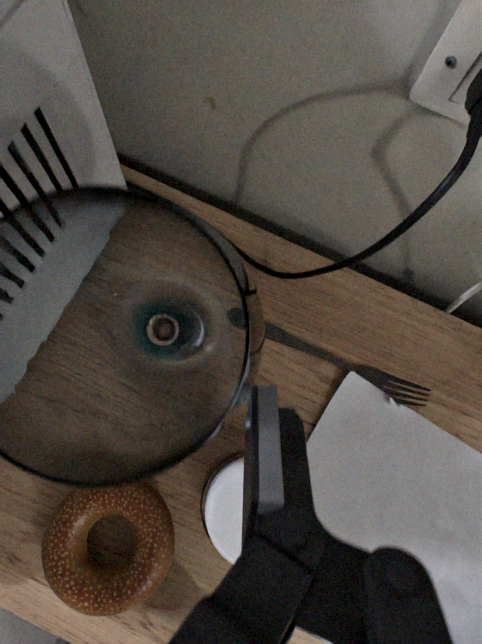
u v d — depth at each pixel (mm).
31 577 348
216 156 434
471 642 360
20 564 350
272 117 353
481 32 225
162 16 312
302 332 424
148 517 336
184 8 298
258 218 507
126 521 339
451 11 229
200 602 63
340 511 380
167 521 342
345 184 388
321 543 77
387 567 75
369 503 383
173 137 437
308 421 400
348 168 368
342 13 255
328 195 412
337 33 267
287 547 76
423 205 241
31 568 350
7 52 212
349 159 358
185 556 361
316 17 264
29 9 213
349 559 80
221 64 327
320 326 427
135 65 368
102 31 350
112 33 347
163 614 348
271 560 74
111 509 338
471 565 377
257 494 86
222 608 65
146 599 350
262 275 437
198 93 366
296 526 78
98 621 343
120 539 361
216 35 306
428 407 413
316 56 287
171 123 418
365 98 300
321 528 80
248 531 90
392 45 259
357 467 391
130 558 334
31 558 352
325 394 409
